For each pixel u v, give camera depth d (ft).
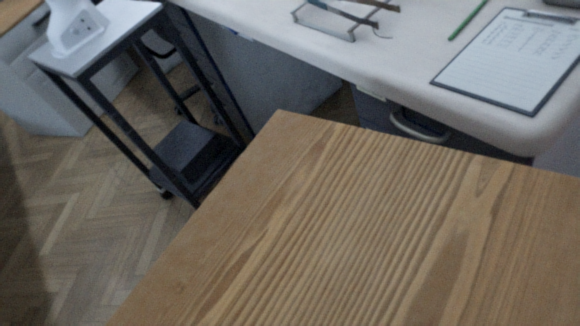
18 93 8.127
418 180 1.485
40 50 4.437
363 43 2.381
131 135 4.398
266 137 1.927
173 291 1.512
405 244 1.335
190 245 1.634
